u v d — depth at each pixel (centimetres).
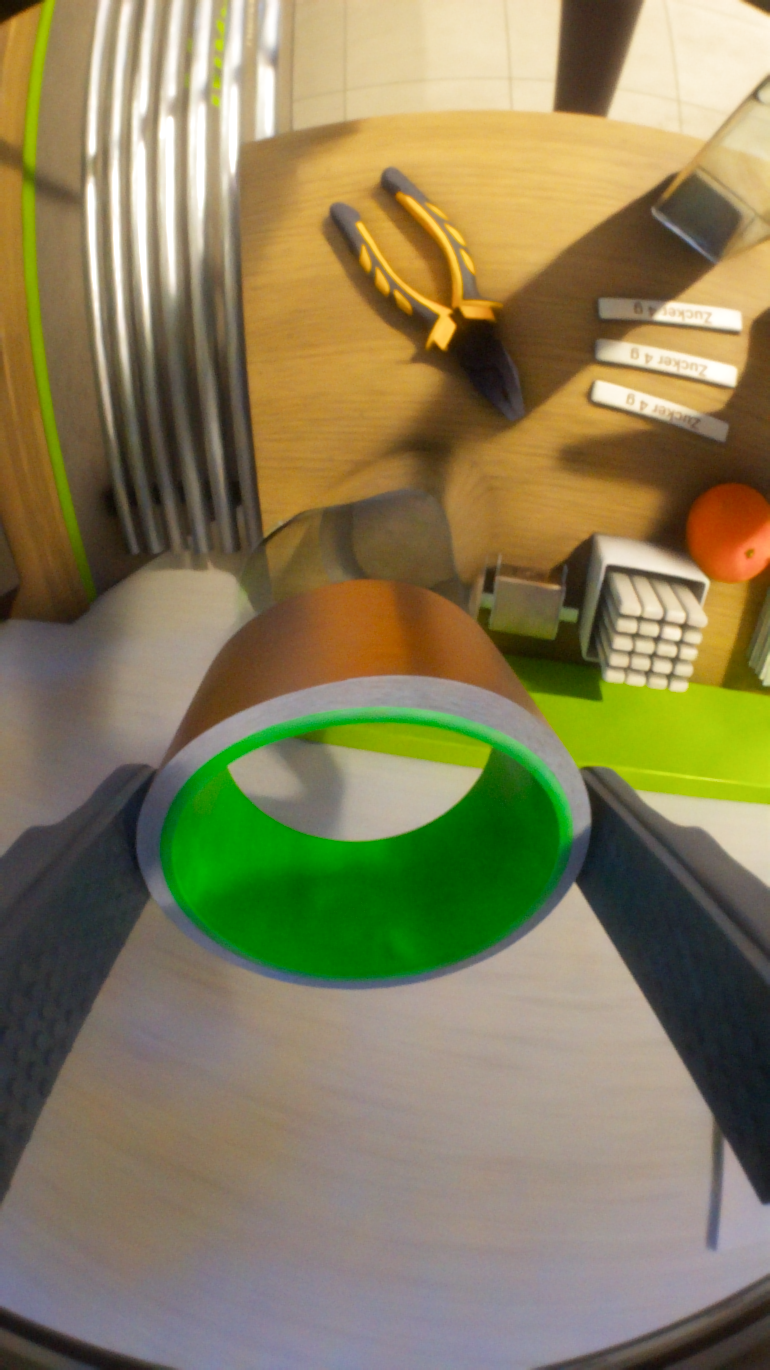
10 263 25.3
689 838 7.2
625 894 7.6
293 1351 6.3
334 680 6.7
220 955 9.9
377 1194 12.7
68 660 44.8
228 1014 19.2
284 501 36.2
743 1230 8.1
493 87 47.0
